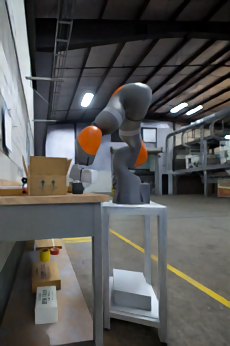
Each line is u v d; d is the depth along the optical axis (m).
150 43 7.575
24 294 1.143
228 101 13.035
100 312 0.759
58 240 2.177
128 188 1.117
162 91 12.118
